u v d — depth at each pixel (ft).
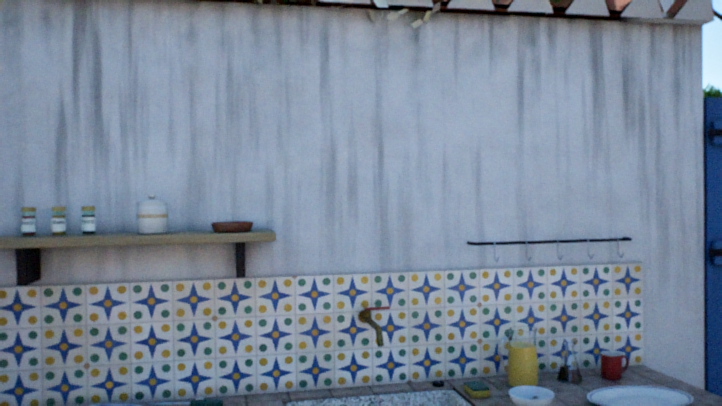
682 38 8.744
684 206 8.783
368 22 7.844
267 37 7.596
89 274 7.222
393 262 7.947
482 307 8.147
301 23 7.677
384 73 7.894
